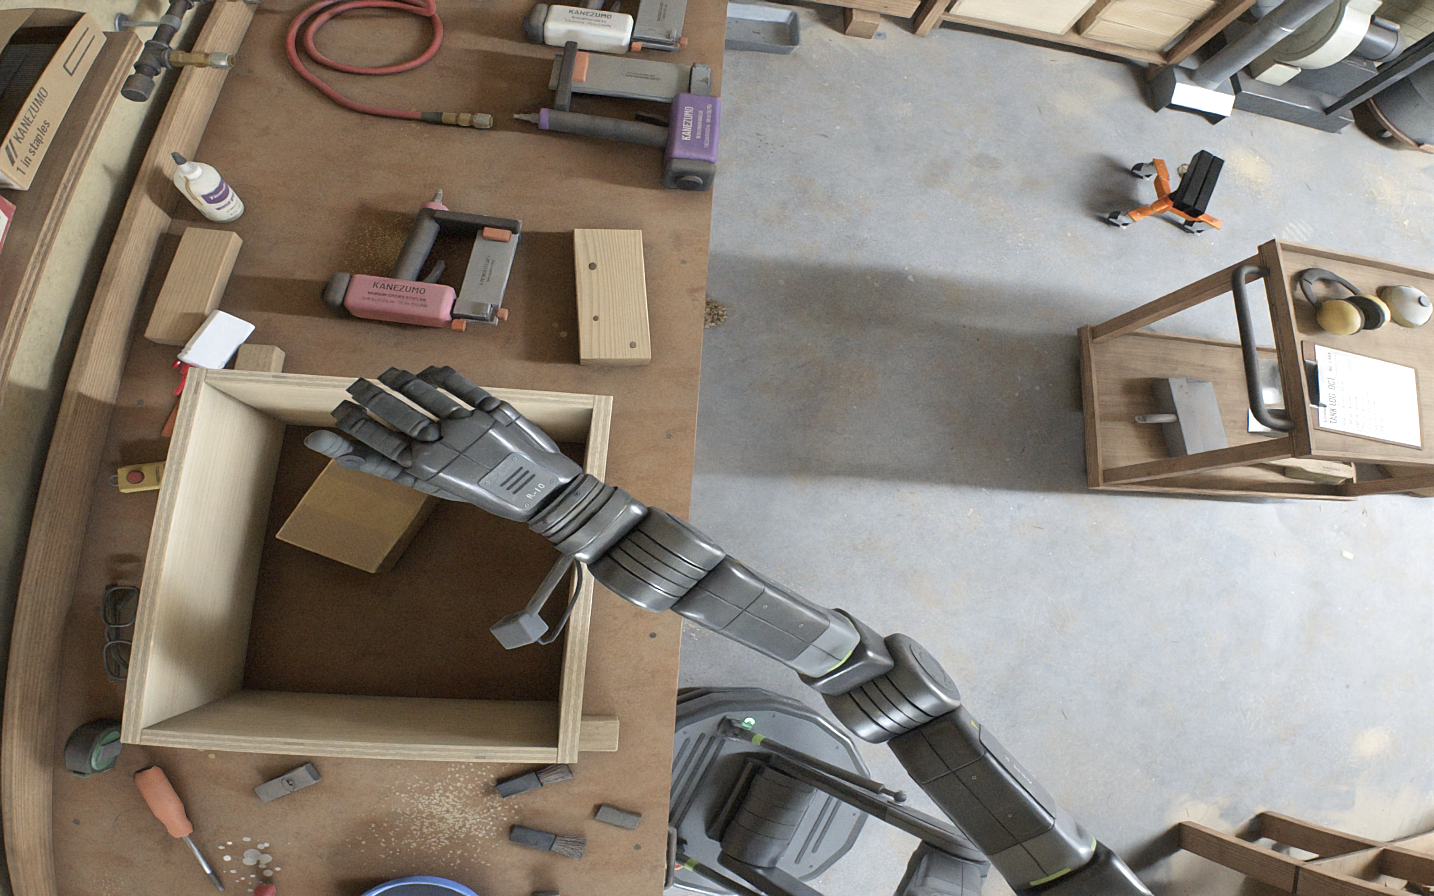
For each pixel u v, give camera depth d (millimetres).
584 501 499
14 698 758
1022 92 2466
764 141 2232
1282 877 1569
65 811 804
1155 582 2097
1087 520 2106
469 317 1005
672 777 1522
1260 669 2090
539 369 1046
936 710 645
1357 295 1445
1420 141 2642
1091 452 1982
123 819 816
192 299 956
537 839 887
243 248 1016
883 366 2114
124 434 930
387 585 944
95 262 922
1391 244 2631
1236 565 2158
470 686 931
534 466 491
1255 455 1484
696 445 1964
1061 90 2502
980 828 620
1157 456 2022
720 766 1544
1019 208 2334
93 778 822
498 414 478
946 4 2285
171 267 961
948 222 2272
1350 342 1466
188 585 733
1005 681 1950
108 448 922
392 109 1106
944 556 2006
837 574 1944
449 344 1033
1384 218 2661
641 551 507
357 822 867
